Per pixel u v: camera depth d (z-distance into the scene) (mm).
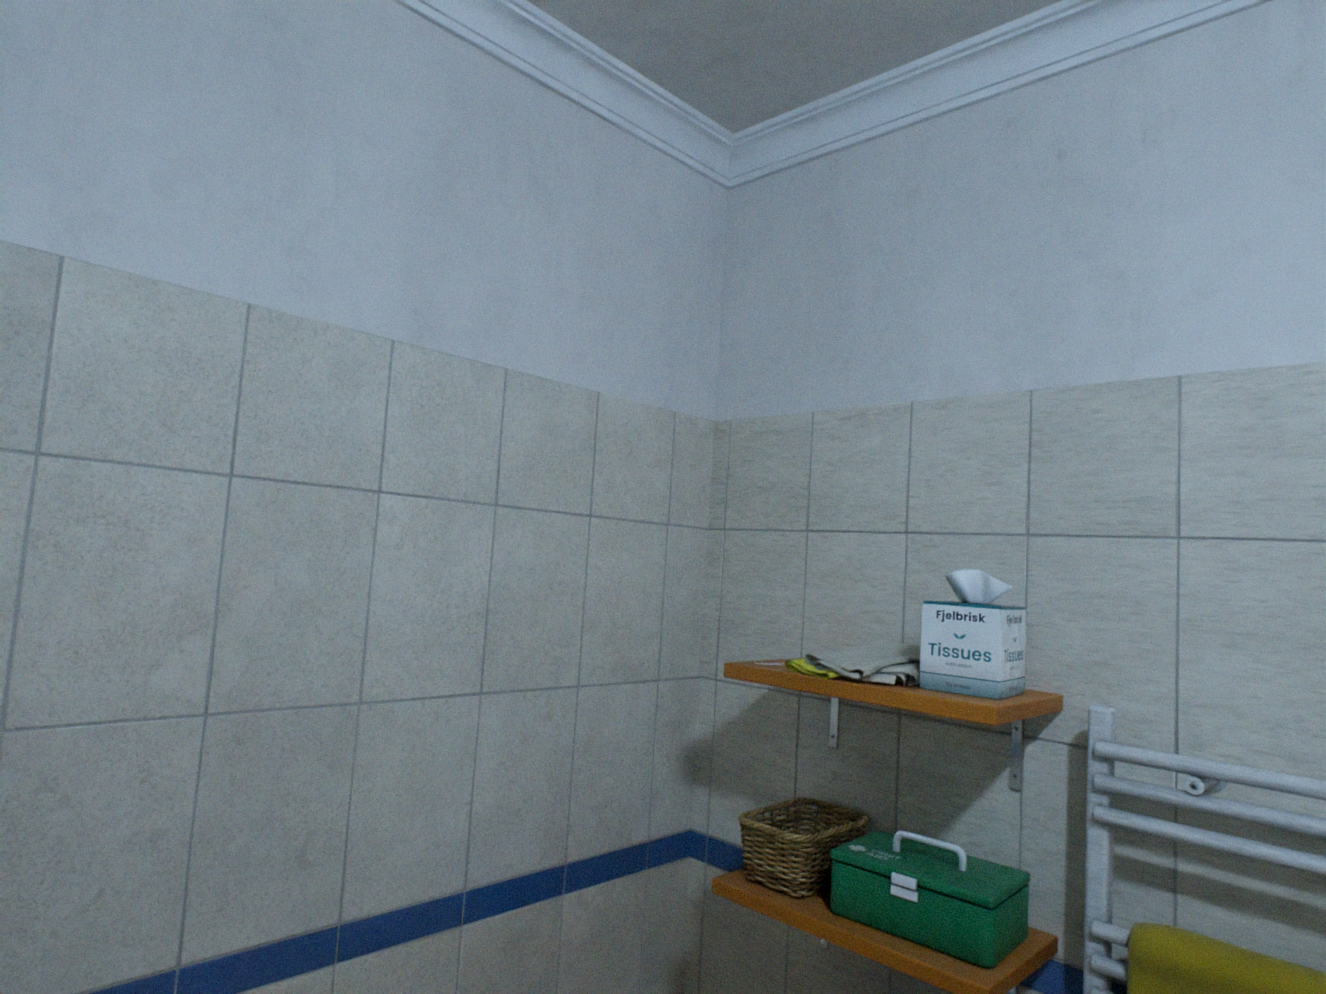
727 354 1769
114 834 981
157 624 1016
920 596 1402
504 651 1376
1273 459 1084
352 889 1185
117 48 1003
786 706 1564
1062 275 1303
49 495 941
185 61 1056
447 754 1297
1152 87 1241
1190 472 1148
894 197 1527
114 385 988
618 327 1581
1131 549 1188
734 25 1393
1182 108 1210
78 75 974
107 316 984
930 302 1455
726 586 1694
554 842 1443
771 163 1720
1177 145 1209
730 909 1603
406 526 1254
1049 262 1319
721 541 1716
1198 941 1014
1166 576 1154
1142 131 1244
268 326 1115
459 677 1314
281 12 1142
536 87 1452
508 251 1404
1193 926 1091
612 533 1551
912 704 1137
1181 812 1113
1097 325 1259
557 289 1478
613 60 1499
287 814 1122
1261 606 1076
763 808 1401
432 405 1288
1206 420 1141
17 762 917
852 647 1329
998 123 1403
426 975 1266
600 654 1525
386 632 1228
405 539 1253
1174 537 1154
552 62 1453
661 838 1632
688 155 1708
